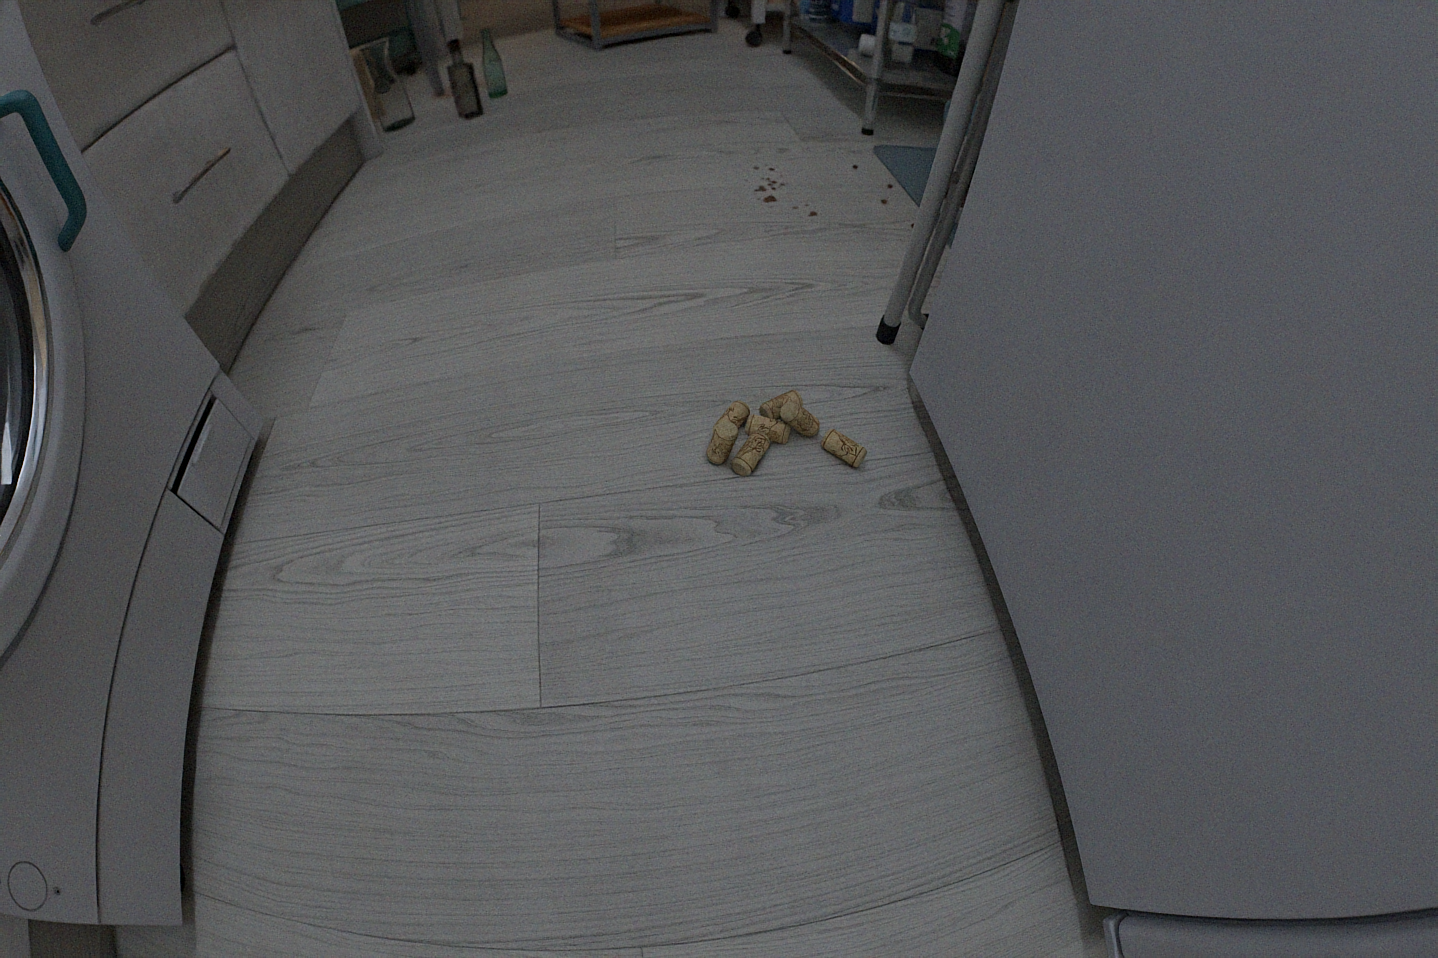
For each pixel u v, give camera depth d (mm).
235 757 349
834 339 637
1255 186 144
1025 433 373
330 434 558
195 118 428
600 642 439
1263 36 106
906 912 320
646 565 478
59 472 211
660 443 550
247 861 297
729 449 516
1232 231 165
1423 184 65
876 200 837
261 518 493
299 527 488
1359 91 76
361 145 1000
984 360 414
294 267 781
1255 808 162
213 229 522
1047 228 301
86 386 257
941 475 533
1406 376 94
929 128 1066
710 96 1131
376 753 373
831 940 311
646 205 813
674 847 351
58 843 138
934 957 298
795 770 385
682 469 533
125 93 283
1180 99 166
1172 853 215
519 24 1959
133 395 319
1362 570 121
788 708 411
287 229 766
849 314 664
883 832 356
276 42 559
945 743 392
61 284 198
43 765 154
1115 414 275
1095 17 194
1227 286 177
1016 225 333
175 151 407
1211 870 181
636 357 617
